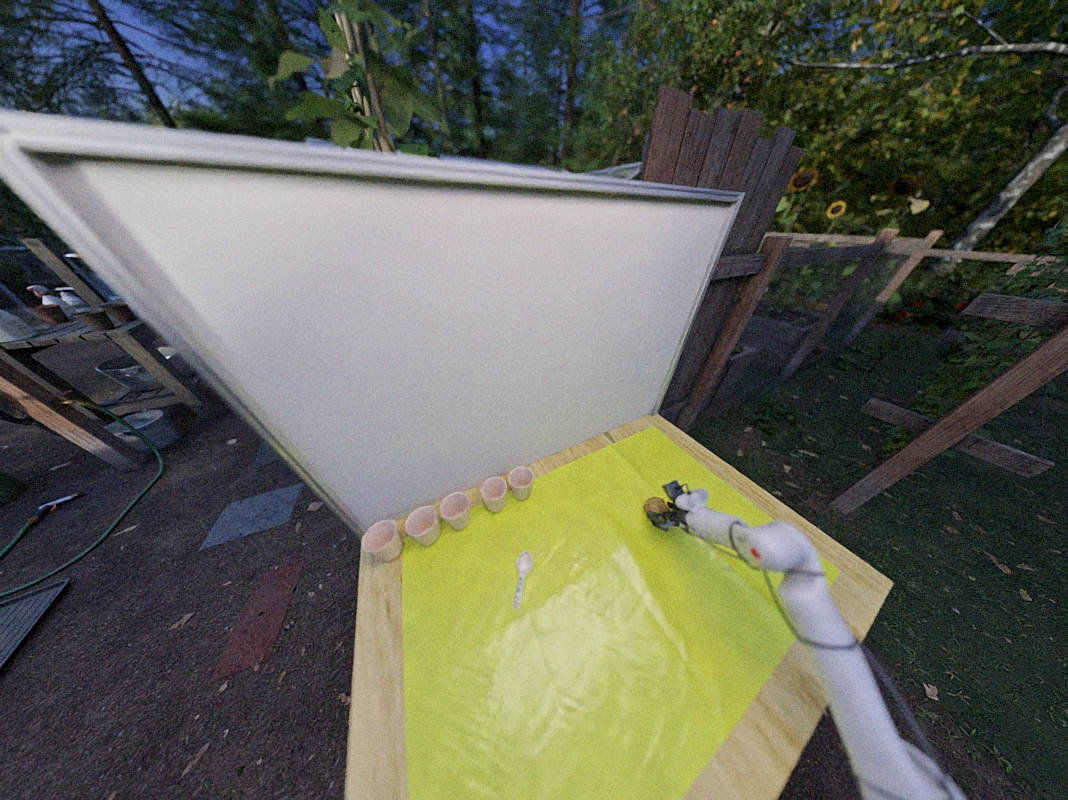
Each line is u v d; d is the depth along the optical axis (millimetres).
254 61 8301
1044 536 1437
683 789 402
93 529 1391
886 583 638
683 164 791
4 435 1958
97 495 1557
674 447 1009
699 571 653
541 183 441
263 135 8757
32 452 1825
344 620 1093
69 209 254
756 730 450
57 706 893
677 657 523
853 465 1839
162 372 1854
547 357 690
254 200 316
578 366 770
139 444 1779
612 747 433
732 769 418
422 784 402
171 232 300
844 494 1484
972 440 1120
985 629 1100
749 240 1186
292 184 323
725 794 399
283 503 1528
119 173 265
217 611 1112
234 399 401
